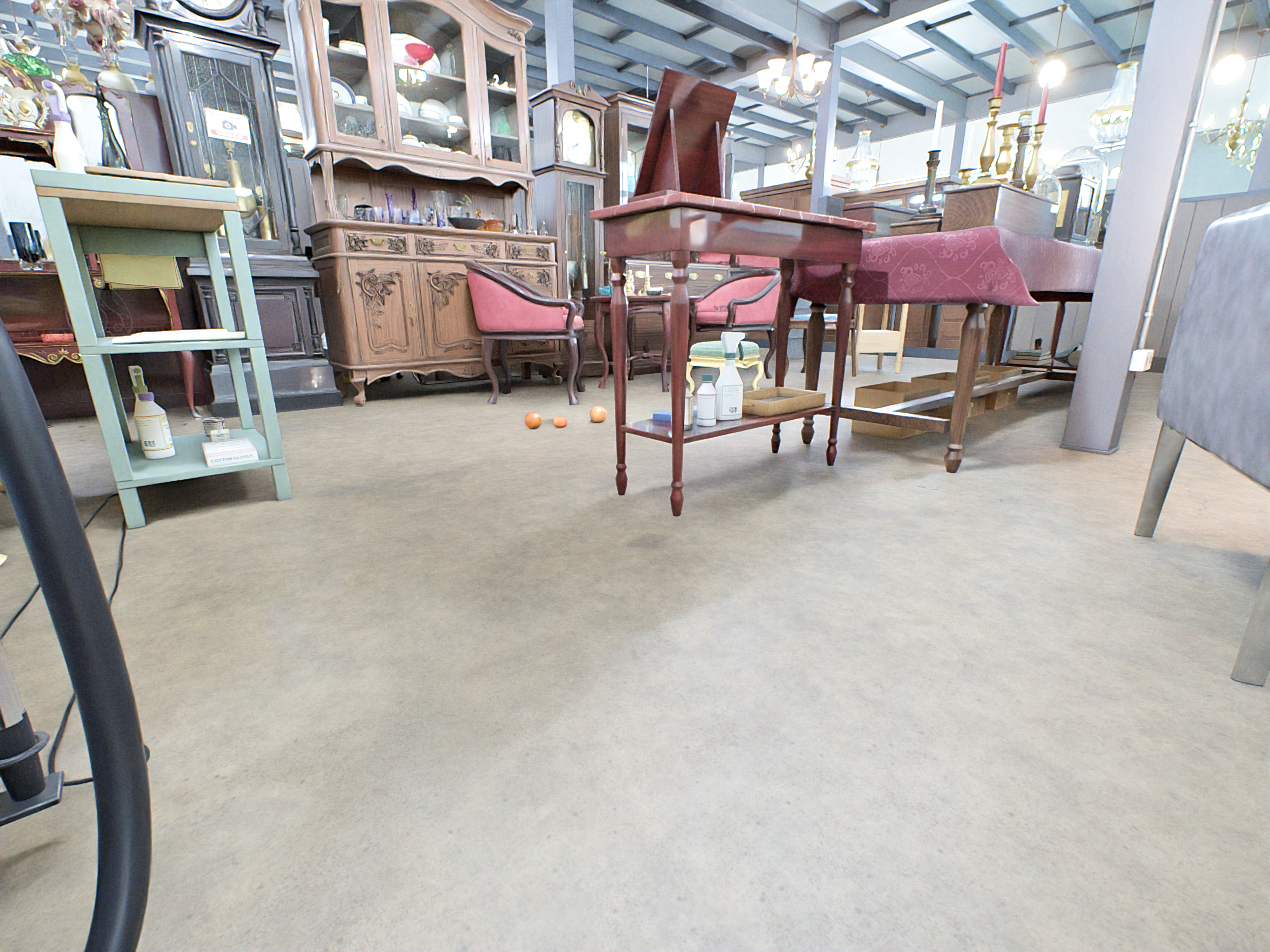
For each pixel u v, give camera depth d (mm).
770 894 564
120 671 477
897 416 2049
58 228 1308
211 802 673
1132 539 1397
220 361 2971
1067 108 7434
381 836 629
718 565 1274
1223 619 1044
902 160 9066
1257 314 918
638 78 7437
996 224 1691
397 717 810
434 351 3519
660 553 1337
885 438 2454
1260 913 543
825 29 6047
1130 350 2057
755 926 535
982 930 530
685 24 6090
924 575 1221
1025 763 722
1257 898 557
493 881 579
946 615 1064
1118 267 2040
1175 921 537
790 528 1480
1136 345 2081
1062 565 1262
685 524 1512
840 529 1472
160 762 733
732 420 1740
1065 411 3027
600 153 4190
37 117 2490
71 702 837
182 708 832
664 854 606
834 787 688
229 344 1558
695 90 1352
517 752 745
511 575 1234
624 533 1456
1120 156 10749
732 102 1435
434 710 824
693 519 1547
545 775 709
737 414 1747
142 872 475
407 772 715
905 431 2446
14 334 2651
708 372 4857
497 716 811
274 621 1060
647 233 1427
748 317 4027
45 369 2942
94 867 596
